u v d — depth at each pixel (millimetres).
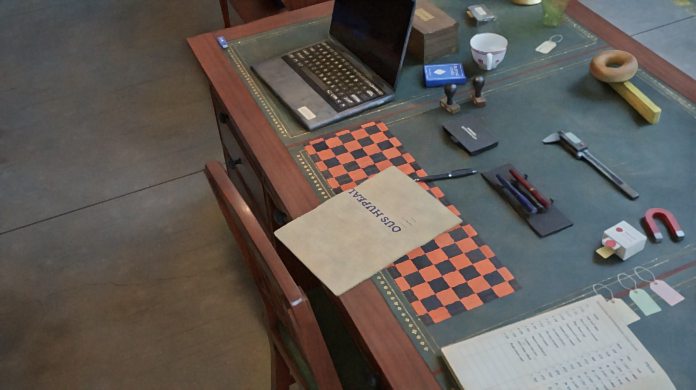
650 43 3367
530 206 1485
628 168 1589
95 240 2648
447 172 1613
